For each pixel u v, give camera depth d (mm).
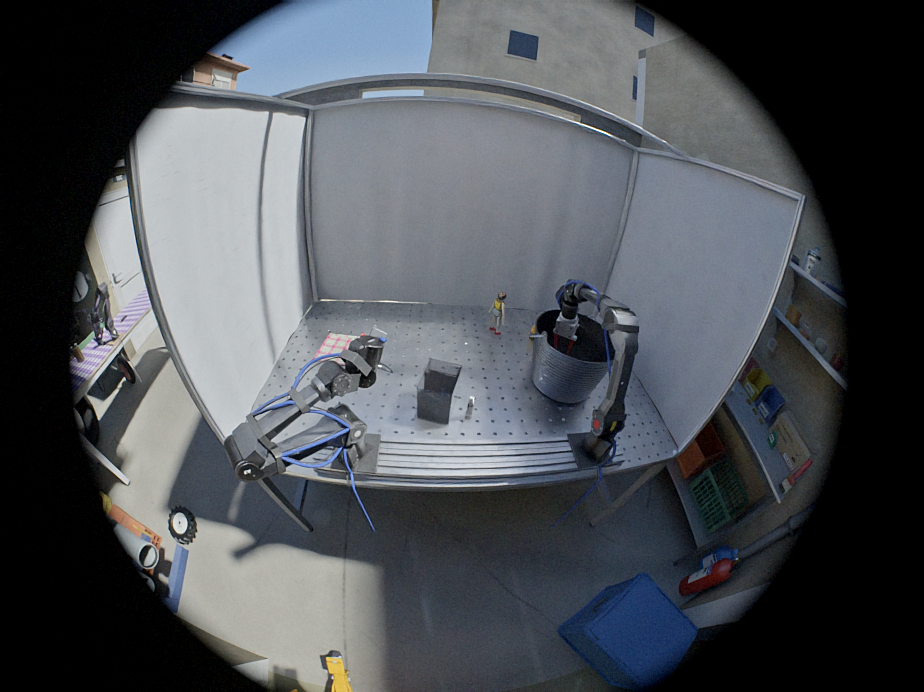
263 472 434
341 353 572
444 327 1326
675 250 891
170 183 277
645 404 1037
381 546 1137
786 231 314
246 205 646
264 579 794
